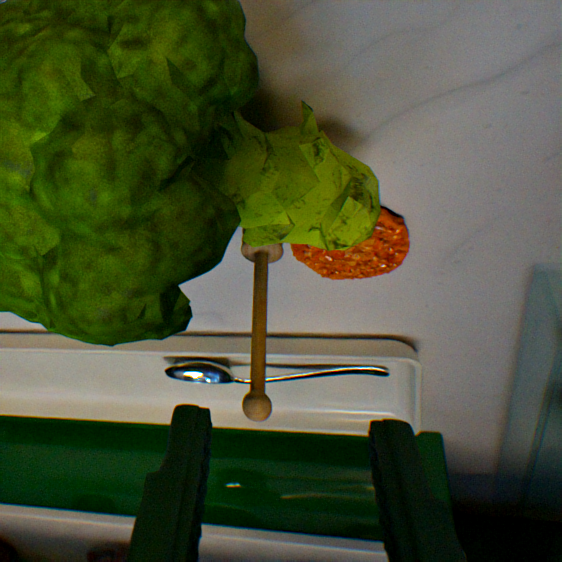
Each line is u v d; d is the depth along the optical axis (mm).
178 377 486
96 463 548
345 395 479
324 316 427
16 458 569
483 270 373
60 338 490
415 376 423
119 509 519
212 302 439
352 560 468
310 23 289
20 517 536
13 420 594
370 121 318
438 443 491
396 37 286
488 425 479
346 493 485
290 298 421
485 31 277
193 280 427
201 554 517
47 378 543
